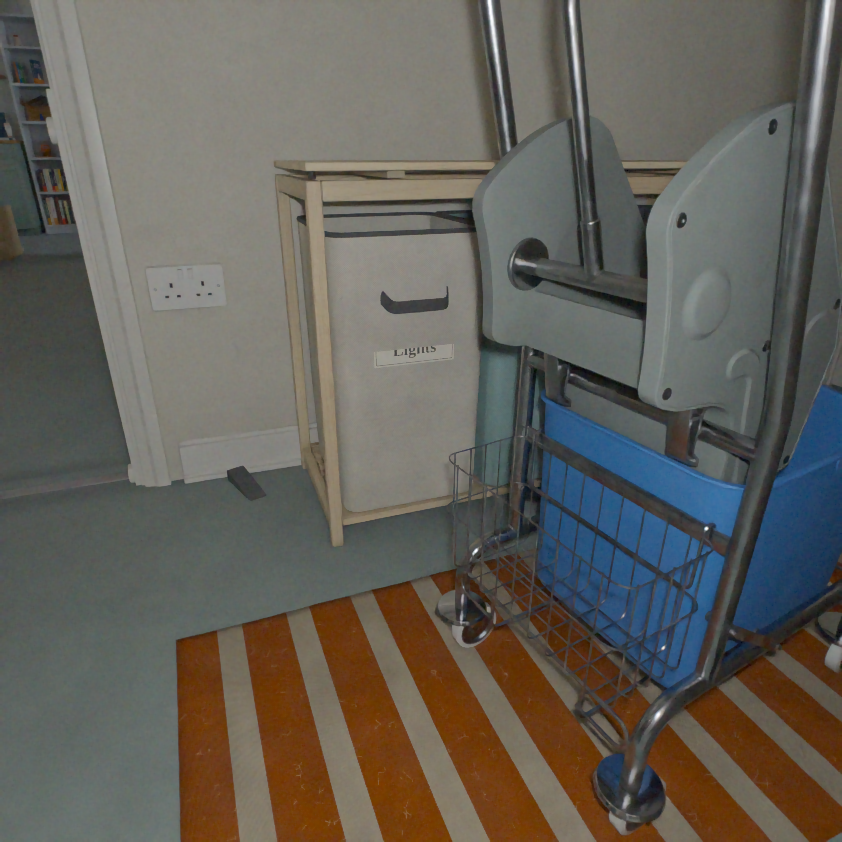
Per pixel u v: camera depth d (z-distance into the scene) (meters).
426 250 0.972
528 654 0.893
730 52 1.429
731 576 0.554
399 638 0.923
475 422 1.155
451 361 1.072
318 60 1.140
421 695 0.825
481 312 1.058
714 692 0.829
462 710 0.803
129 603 0.997
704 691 0.605
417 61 1.200
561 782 0.710
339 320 0.977
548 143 0.583
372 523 1.214
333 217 1.204
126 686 0.841
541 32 1.260
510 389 1.142
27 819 0.671
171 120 1.097
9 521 1.219
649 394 0.470
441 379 1.080
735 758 0.738
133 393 1.254
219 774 0.719
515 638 0.923
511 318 0.640
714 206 0.419
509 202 0.584
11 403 1.800
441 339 1.047
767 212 0.453
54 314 2.809
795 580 0.697
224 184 1.168
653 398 0.468
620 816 0.594
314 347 1.205
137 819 0.672
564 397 0.698
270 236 1.236
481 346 1.141
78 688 0.837
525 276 0.621
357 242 0.929
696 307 0.441
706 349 0.477
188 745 0.754
